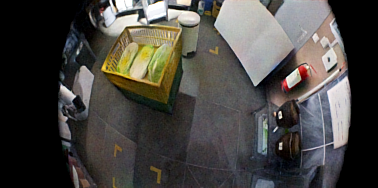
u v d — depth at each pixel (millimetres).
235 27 1131
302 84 623
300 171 424
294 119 541
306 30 449
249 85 1290
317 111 382
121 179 590
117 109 790
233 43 1270
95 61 783
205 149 924
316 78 405
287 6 689
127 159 689
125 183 595
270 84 1255
